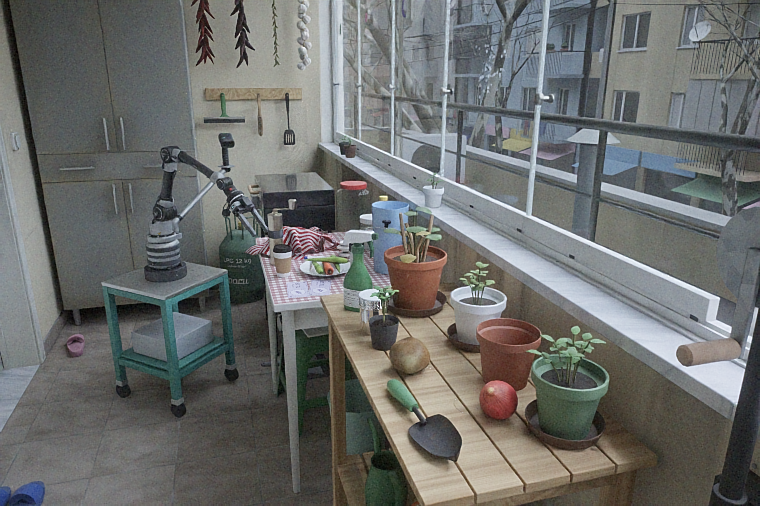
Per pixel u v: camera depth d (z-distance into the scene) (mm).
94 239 3188
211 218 3768
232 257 3547
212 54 3375
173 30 2992
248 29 3357
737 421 718
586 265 1307
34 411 2492
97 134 3037
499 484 893
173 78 3059
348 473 1740
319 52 3648
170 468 2134
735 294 634
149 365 2467
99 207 3146
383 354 1307
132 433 2341
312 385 2709
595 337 1128
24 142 2942
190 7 3373
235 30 3476
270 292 1844
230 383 2723
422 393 1147
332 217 2828
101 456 2200
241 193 2150
